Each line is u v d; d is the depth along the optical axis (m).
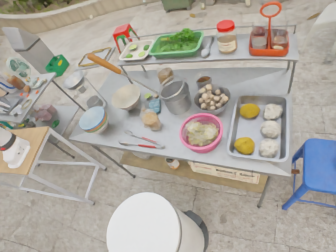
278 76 0.932
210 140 0.819
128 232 0.809
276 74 0.943
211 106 0.887
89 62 3.199
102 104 1.216
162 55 0.925
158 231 0.776
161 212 0.816
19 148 1.199
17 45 3.052
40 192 1.843
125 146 0.989
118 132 1.059
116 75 1.368
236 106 0.854
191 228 1.005
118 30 2.778
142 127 1.025
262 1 2.641
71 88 1.023
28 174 1.144
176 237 0.752
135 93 1.146
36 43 3.148
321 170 0.925
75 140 1.137
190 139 0.840
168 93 1.034
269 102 0.850
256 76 0.974
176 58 0.914
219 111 0.880
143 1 3.848
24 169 1.156
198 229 1.225
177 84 1.007
